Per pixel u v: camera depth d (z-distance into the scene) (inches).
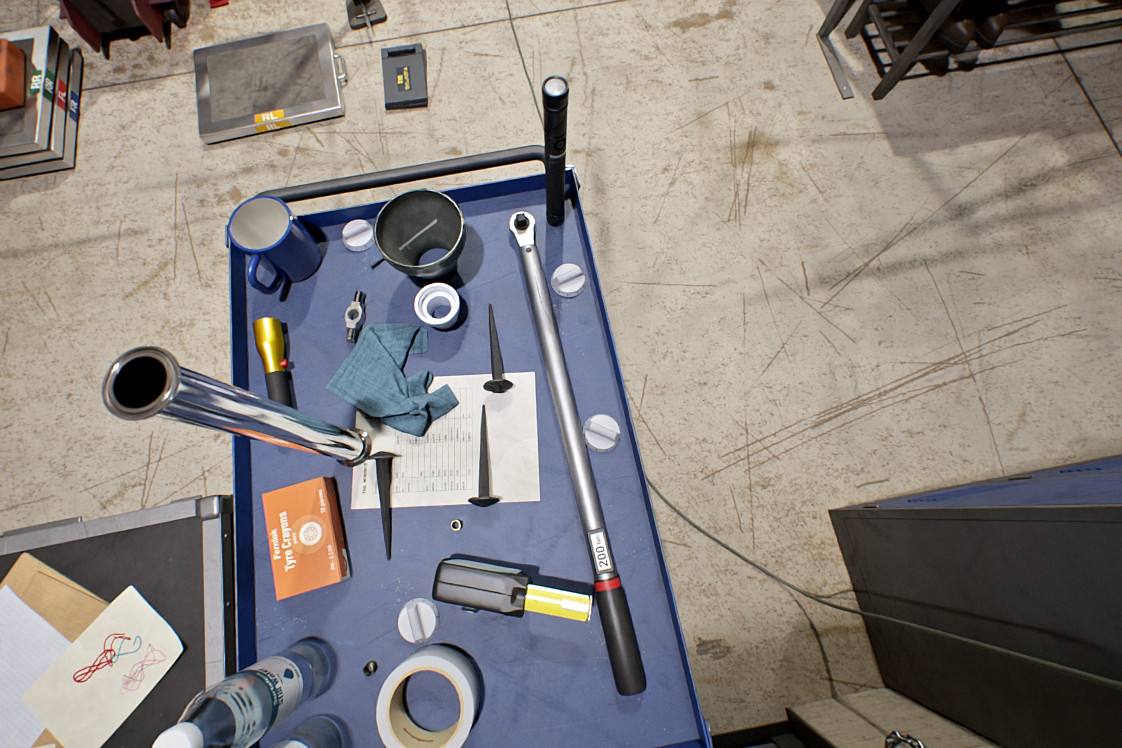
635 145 70.25
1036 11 74.56
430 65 74.92
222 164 71.25
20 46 70.27
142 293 66.23
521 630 23.89
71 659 32.02
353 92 73.98
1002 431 58.55
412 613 23.43
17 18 79.57
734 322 62.97
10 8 80.17
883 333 62.07
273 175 70.54
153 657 32.25
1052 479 45.24
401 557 24.90
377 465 25.28
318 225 29.70
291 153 71.43
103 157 72.11
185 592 33.28
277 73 72.77
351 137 71.88
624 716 22.84
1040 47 72.82
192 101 74.33
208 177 70.74
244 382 27.15
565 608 21.48
